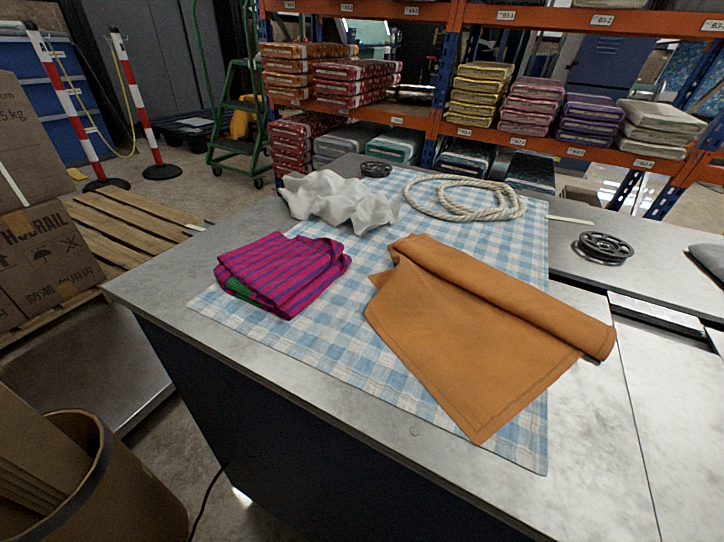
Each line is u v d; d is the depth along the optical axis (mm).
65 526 420
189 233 674
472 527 246
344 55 1961
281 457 396
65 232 1067
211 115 3289
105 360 994
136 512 543
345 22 4305
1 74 835
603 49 2379
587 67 2473
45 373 945
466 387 254
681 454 224
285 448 367
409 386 253
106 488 468
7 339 1011
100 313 1149
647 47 2272
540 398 252
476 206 533
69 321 1219
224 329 290
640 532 186
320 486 385
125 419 852
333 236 429
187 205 2027
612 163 1328
